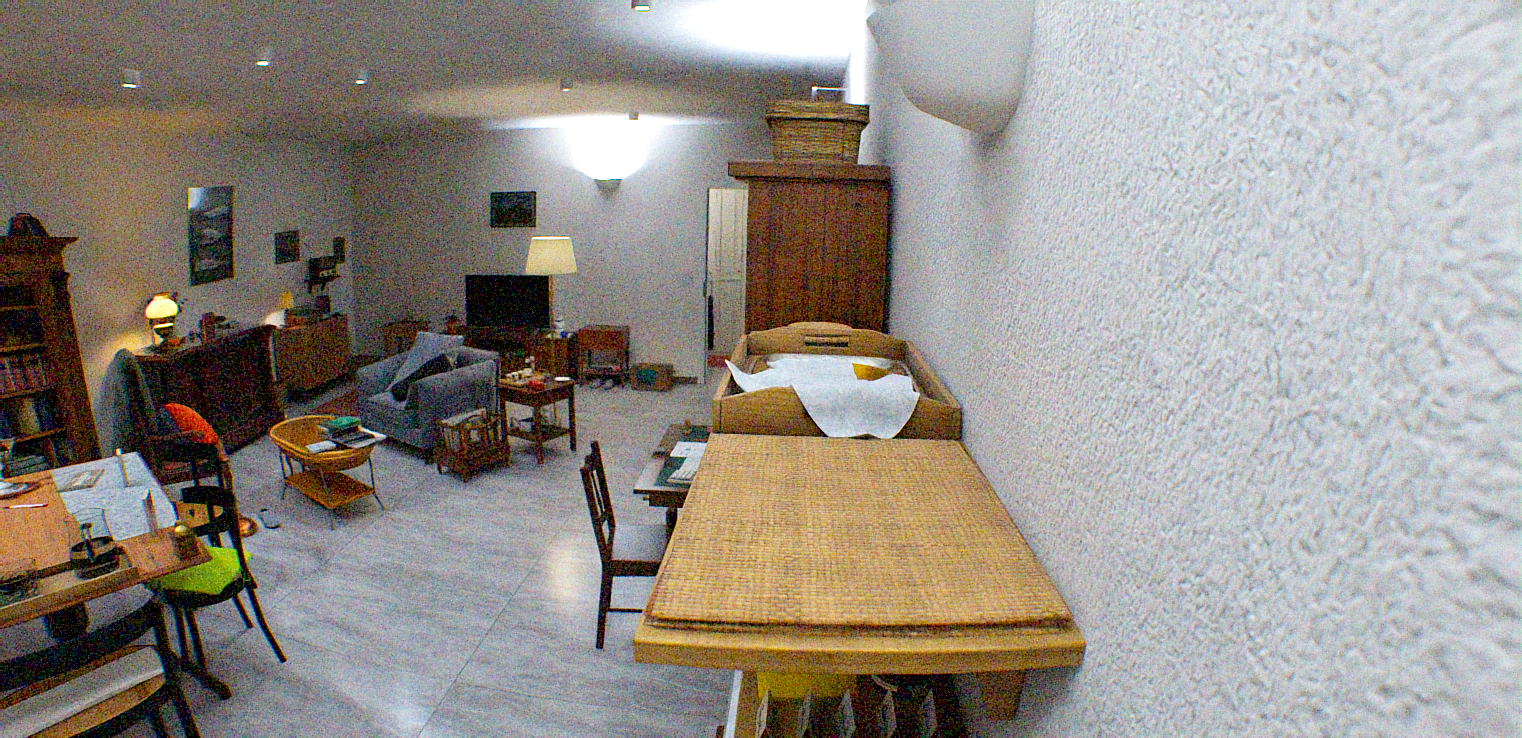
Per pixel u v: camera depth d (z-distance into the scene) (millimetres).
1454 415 167
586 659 2995
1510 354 152
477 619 3209
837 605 515
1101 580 468
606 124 7307
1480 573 157
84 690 1630
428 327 7874
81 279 3763
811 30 3082
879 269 1727
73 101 3116
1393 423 193
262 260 5965
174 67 2528
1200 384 354
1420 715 170
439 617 3175
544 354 7384
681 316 7754
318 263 6750
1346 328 225
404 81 3939
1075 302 556
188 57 2398
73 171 3673
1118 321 471
